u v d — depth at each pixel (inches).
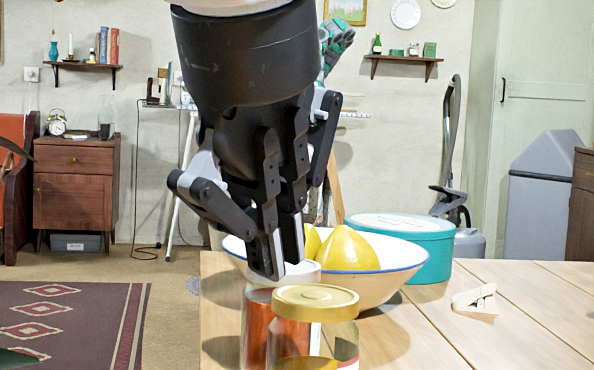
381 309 40.29
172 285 156.36
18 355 20.35
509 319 39.73
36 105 186.18
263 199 17.69
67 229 174.92
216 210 16.64
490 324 38.71
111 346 119.59
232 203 17.00
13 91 185.21
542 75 179.30
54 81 185.94
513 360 33.72
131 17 186.02
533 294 44.89
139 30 186.59
